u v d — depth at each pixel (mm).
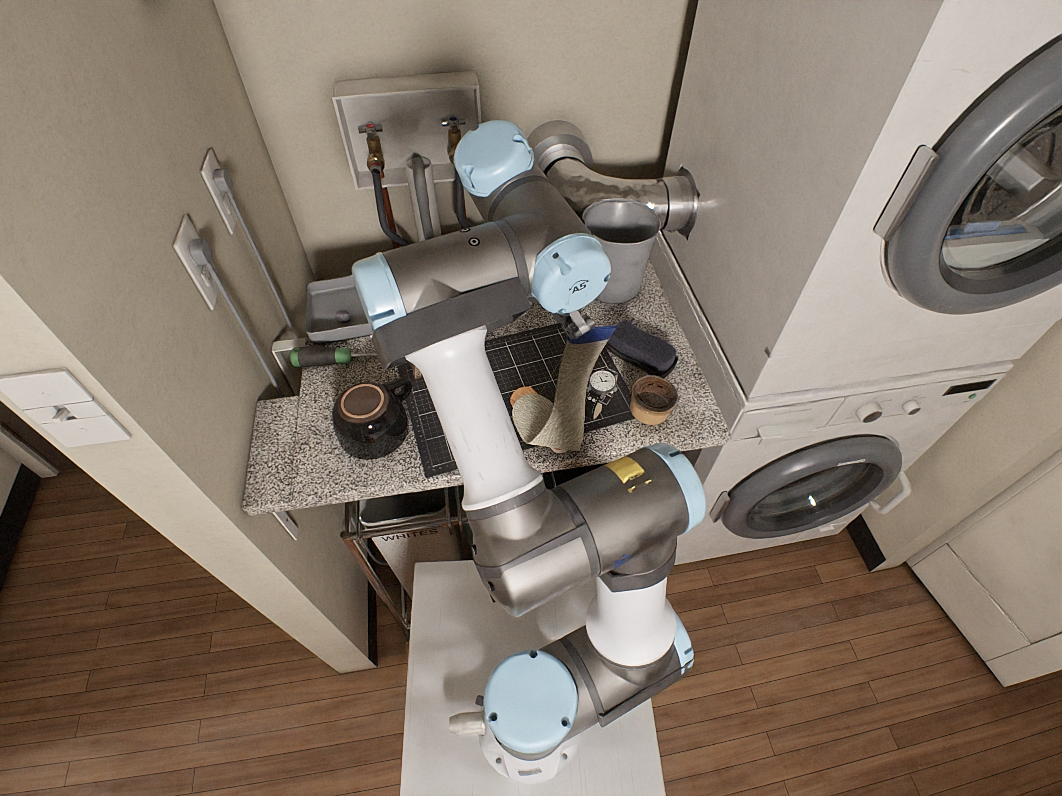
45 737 1382
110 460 619
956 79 573
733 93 911
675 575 1689
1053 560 1268
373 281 373
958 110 604
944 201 650
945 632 1587
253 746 1393
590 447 878
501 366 973
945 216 666
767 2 781
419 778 648
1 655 1499
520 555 383
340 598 1265
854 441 1198
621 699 549
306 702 1459
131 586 1633
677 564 1691
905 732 1429
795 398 1035
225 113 938
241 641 1549
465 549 1730
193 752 1379
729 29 892
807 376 989
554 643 582
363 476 841
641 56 1144
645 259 1008
